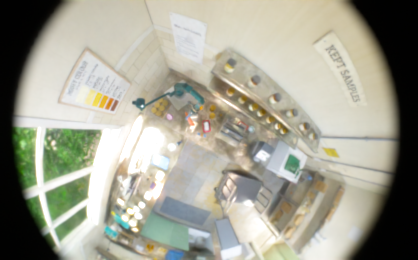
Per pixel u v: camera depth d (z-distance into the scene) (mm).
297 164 1155
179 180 1975
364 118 212
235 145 1175
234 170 2128
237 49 472
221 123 1160
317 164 1238
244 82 497
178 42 596
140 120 1078
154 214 1804
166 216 1920
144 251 1099
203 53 623
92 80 346
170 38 582
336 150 614
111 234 688
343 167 706
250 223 2205
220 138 1151
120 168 1040
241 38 393
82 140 1028
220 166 2087
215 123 1199
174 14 369
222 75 482
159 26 485
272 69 468
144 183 1082
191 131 1137
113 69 442
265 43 352
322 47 188
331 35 129
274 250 2144
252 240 2235
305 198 1487
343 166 692
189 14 357
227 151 1217
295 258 1536
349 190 835
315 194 1410
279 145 1328
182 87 742
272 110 520
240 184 1841
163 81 1120
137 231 1037
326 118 466
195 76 1002
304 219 1428
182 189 1980
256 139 1271
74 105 298
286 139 797
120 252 853
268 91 518
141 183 1076
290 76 430
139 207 1061
